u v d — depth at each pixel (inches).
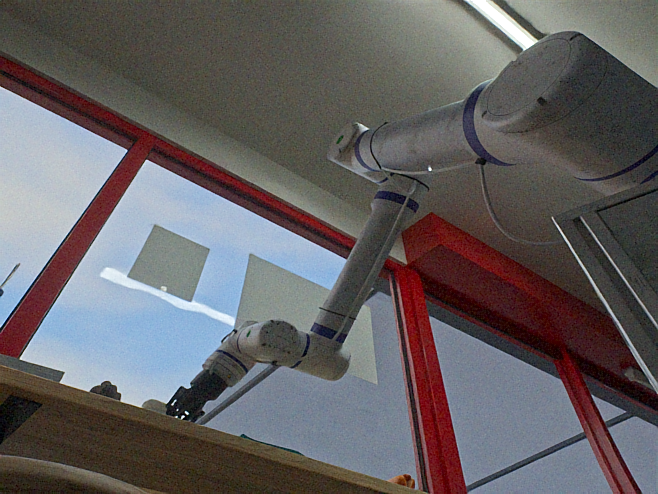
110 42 82.16
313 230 92.25
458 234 106.38
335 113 90.34
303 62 83.88
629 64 83.13
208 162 84.83
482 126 28.63
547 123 24.21
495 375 136.56
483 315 109.82
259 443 38.01
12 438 35.67
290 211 90.41
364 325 81.35
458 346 128.05
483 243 111.73
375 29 79.89
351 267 47.99
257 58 83.56
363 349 76.91
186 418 45.08
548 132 24.69
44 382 31.80
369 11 77.98
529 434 157.08
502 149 28.51
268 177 92.45
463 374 135.67
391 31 80.07
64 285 54.02
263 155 96.96
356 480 41.02
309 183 100.67
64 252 55.85
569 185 100.82
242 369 47.05
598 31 79.47
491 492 181.75
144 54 83.47
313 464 39.60
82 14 79.10
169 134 82.75
